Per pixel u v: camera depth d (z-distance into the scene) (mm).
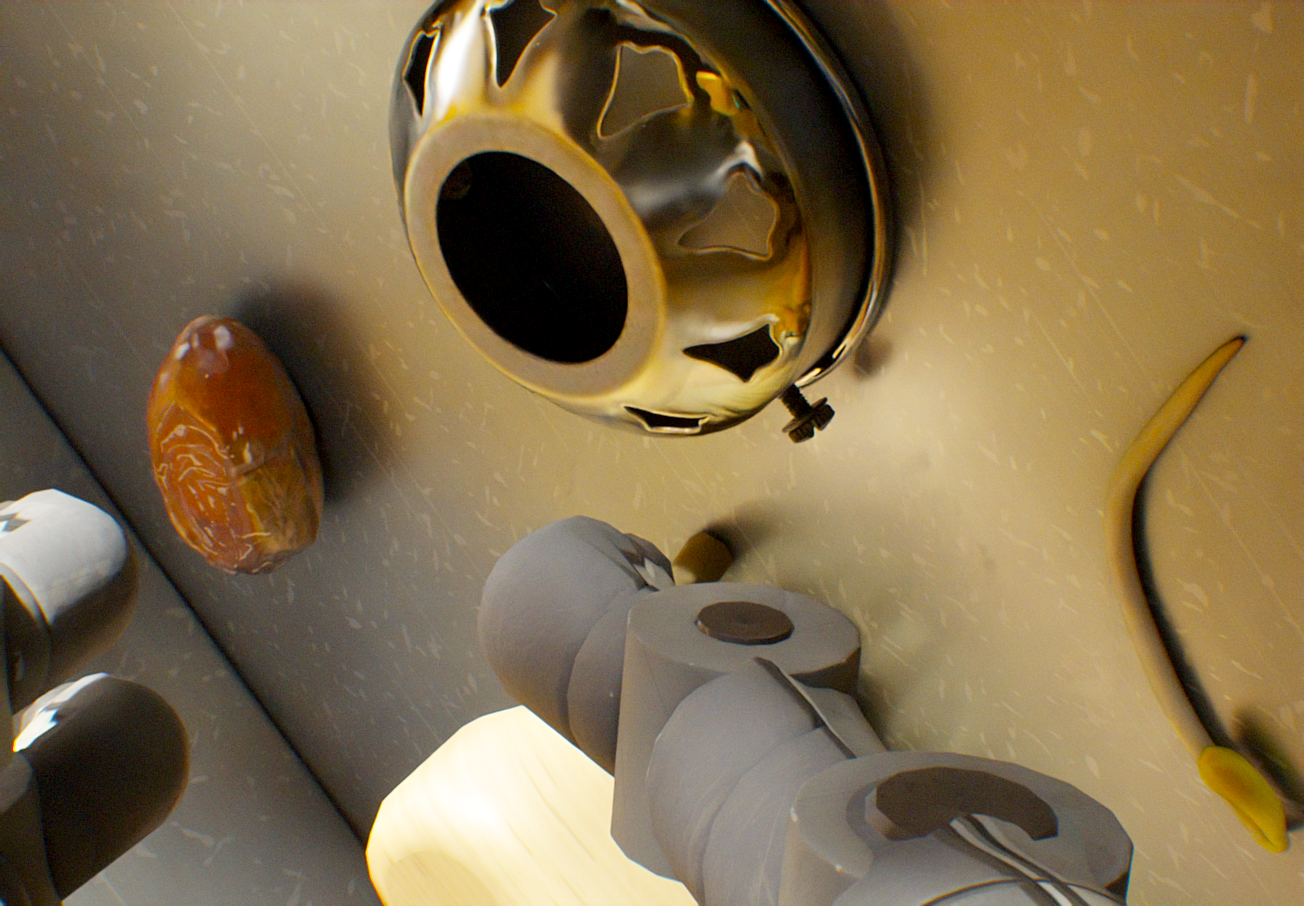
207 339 400
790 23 318
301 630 448
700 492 374
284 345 411
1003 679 358
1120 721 349
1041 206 314
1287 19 283
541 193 362
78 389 450
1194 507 324
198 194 405
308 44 373
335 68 373
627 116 345
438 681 433
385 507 417
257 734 463
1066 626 346
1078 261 315
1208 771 337
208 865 450
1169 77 295
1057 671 351
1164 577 332
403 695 441
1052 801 181
